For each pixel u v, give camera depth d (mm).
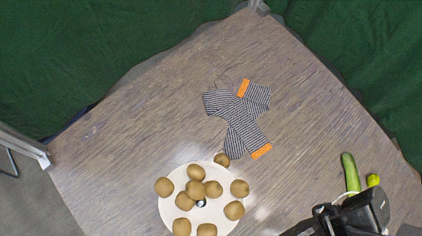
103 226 661
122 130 766
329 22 744
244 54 875
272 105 811
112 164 727
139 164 731
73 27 519
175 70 844
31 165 1441
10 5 344
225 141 761
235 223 604
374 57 673
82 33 558
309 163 748
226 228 599
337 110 814
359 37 698
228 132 772
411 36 519
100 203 684
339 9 678
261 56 875
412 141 697
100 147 744
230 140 763
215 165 655
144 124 775
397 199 703
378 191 276
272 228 678
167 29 774
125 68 811
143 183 712
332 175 735
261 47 888
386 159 755
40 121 652
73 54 570
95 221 664
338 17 702
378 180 686
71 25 510
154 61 1736
